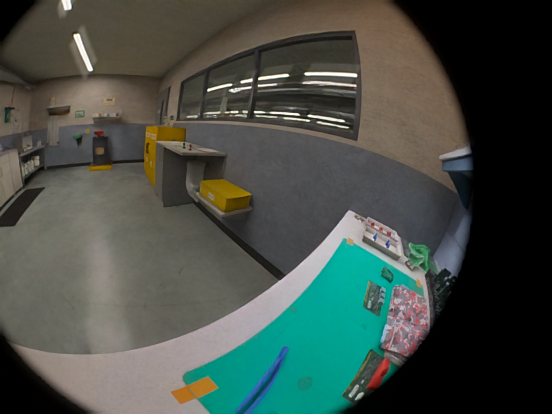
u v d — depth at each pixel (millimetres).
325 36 595
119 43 1633
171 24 1345
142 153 4542
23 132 1846
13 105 1106
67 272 813
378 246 334
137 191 2596
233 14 1100
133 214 1909
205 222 2019
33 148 2083
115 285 910
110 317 649
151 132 2599
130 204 2136
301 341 136
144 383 67
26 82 1160
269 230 1301
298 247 1060
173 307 873
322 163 879
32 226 1033
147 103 4043
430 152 241
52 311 439
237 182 1605
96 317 601
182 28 1468
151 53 2248
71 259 953
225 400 59
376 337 79
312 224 965
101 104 3296
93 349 378
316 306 196
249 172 1455
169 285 1053
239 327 173
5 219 794
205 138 2045
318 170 909
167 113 3355
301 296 223
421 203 318
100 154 3356
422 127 260
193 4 937
